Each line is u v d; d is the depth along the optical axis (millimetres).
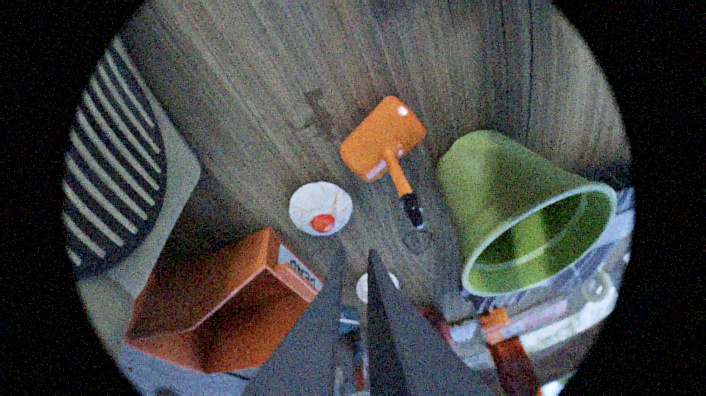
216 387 374
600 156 196
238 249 203
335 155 169
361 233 228
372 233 229
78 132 70
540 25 123
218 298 173
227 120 145
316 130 156
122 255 79
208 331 280
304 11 112
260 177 175
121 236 80
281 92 138
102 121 79
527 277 156
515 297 295
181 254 221
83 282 62
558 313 462
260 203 191
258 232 208
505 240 173
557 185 101
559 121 168
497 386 791
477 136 160
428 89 145
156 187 102
